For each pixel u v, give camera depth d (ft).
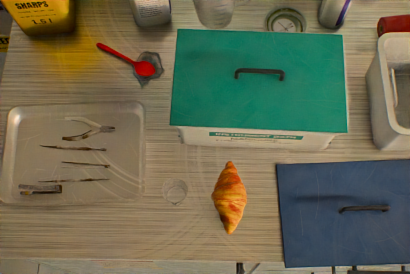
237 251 2.865
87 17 3.463
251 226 2.916
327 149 3.080
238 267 3.555
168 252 2.870
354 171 2.999
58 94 3.251
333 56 2.837
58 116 3.186
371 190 2.955
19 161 3.080
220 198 2.868
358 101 3.194
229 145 3.047
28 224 2.944
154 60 3.328
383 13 3.432
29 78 3.298
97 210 2.967
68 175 3.042
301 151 3.079
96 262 3.819
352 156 3.061
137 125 3.154
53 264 4.078
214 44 2.879
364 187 2.962
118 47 3.371
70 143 3.118
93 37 3.404
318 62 2.825
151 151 3.096
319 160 3.055
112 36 3.404
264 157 3.069
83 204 2.982
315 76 2.793
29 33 3.371
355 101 3.195
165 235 2.906
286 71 2.807
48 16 3.195
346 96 2.759
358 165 3.012
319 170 3.005
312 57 2.837
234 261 2.875
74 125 3.161
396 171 2.994
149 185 3.017
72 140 3.103
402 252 2.821
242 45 2.874
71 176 3.039
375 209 2.820
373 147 3.080
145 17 3.306
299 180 2.985
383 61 2.834
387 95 2.757
